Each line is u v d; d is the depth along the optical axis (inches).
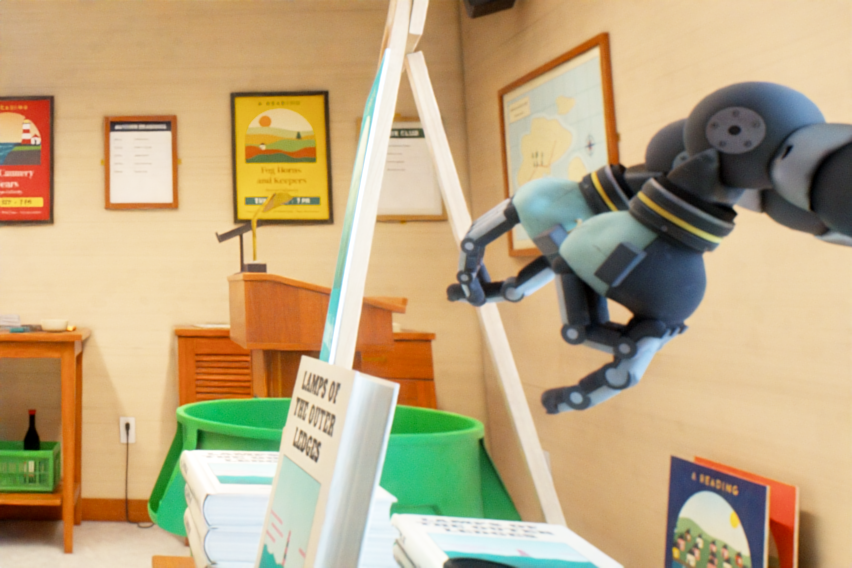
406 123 192.64
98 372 191.11
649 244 30.57
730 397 110.59
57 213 196.12
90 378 191.07
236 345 171.44
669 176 30.35
